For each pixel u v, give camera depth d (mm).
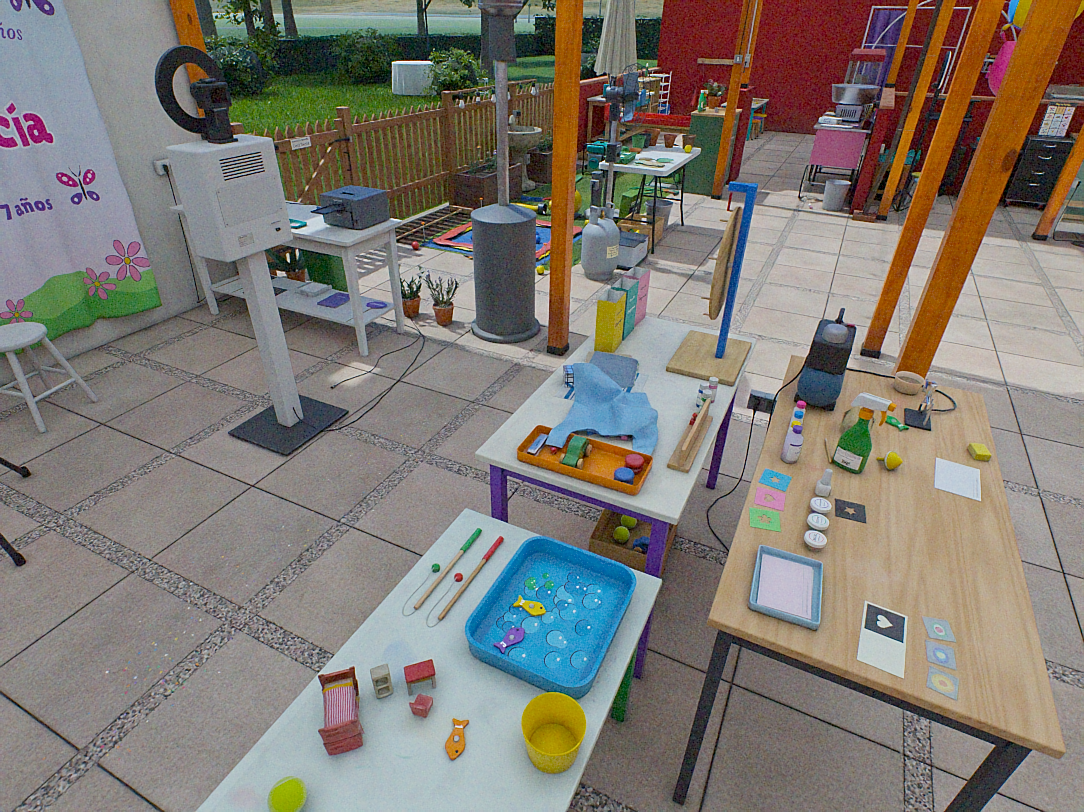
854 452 1601
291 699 1892
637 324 2501
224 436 3057
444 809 1107
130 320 3989
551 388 2058
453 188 6726
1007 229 6401
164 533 2483
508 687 1310
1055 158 6789
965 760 1768
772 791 1687
